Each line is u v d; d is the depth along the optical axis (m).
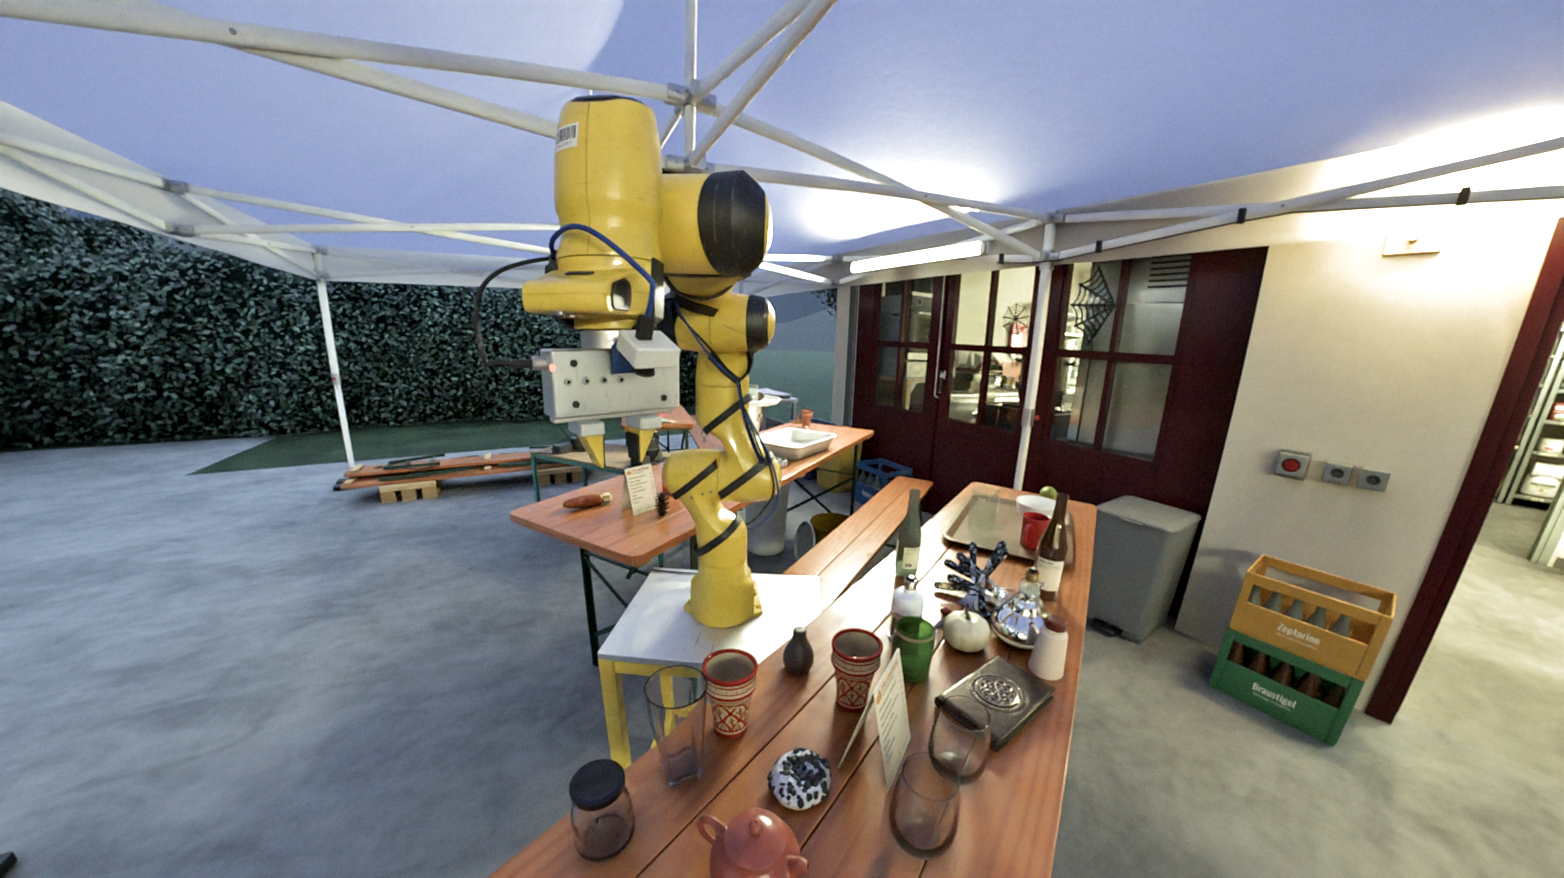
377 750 1.363
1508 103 1.064
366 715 1.493
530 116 1.094
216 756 1.277
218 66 1.339
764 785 0.572
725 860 0.432
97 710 1.388
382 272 3.667
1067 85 1.505
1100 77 1.428
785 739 0.648
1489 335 1.293
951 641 0.849
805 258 3.692
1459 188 1.206
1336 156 1.413
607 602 2.331
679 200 0.401
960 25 1.449
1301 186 1.509
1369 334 1.524
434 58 0.954
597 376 0.373
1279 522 1.799
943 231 2.933
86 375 4.732
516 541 2.965
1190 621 2.112
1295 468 1.703
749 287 5.368
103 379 4.666
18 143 1.213
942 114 1.877
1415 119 1.192
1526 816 1.176
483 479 4.223
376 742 1.392
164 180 1.797
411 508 3.421
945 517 1.561
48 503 3.115
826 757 0.619
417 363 6.458
